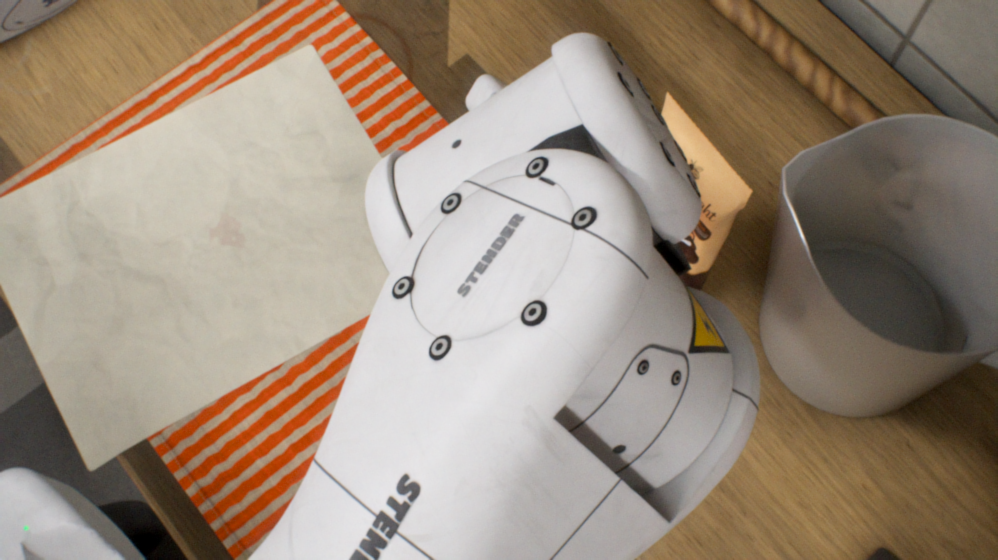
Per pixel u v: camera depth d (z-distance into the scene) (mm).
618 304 293
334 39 885
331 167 845
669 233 370
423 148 388
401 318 323
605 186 309
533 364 290
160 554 1610
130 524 1467
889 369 655
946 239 756
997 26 779
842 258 814
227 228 827
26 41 887
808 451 769
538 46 885
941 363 630
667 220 364
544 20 894
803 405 781
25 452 1663
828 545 746
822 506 756
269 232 825
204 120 859
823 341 676
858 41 886
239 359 790
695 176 674
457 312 311
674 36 888
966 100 850
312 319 801
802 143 854
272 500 756
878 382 683
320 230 826
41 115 863
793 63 854
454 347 304
